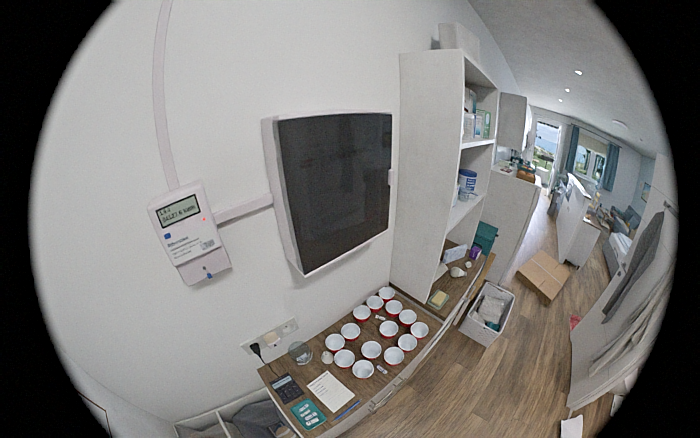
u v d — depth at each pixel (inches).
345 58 16.92
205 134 11.95
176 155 10.86
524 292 68.72
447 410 35.97
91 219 5.99
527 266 77.51
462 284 38.04
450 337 58.80
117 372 6.69
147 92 7.01
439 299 34.15
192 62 8.50
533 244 97.85
